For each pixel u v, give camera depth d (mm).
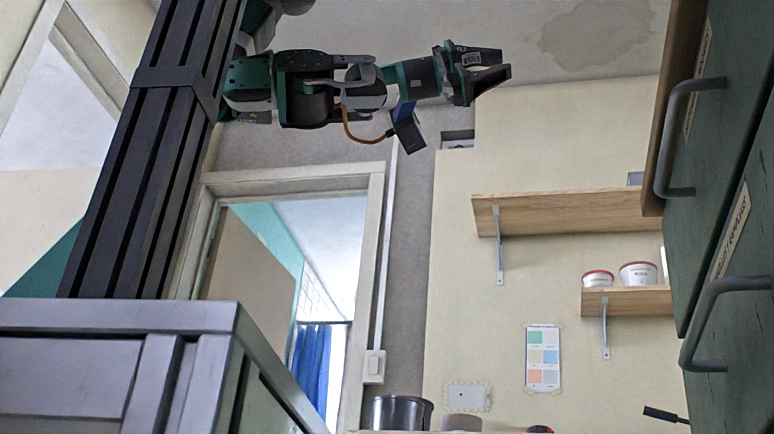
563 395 2260
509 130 2868
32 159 3714
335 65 918
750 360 510
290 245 4161
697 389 701
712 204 605
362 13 2707
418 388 2449
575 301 2420
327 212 3942
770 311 459
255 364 325
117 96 2616
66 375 297
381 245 2790
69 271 559
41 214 2920
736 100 517
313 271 4536
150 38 694
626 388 2231
